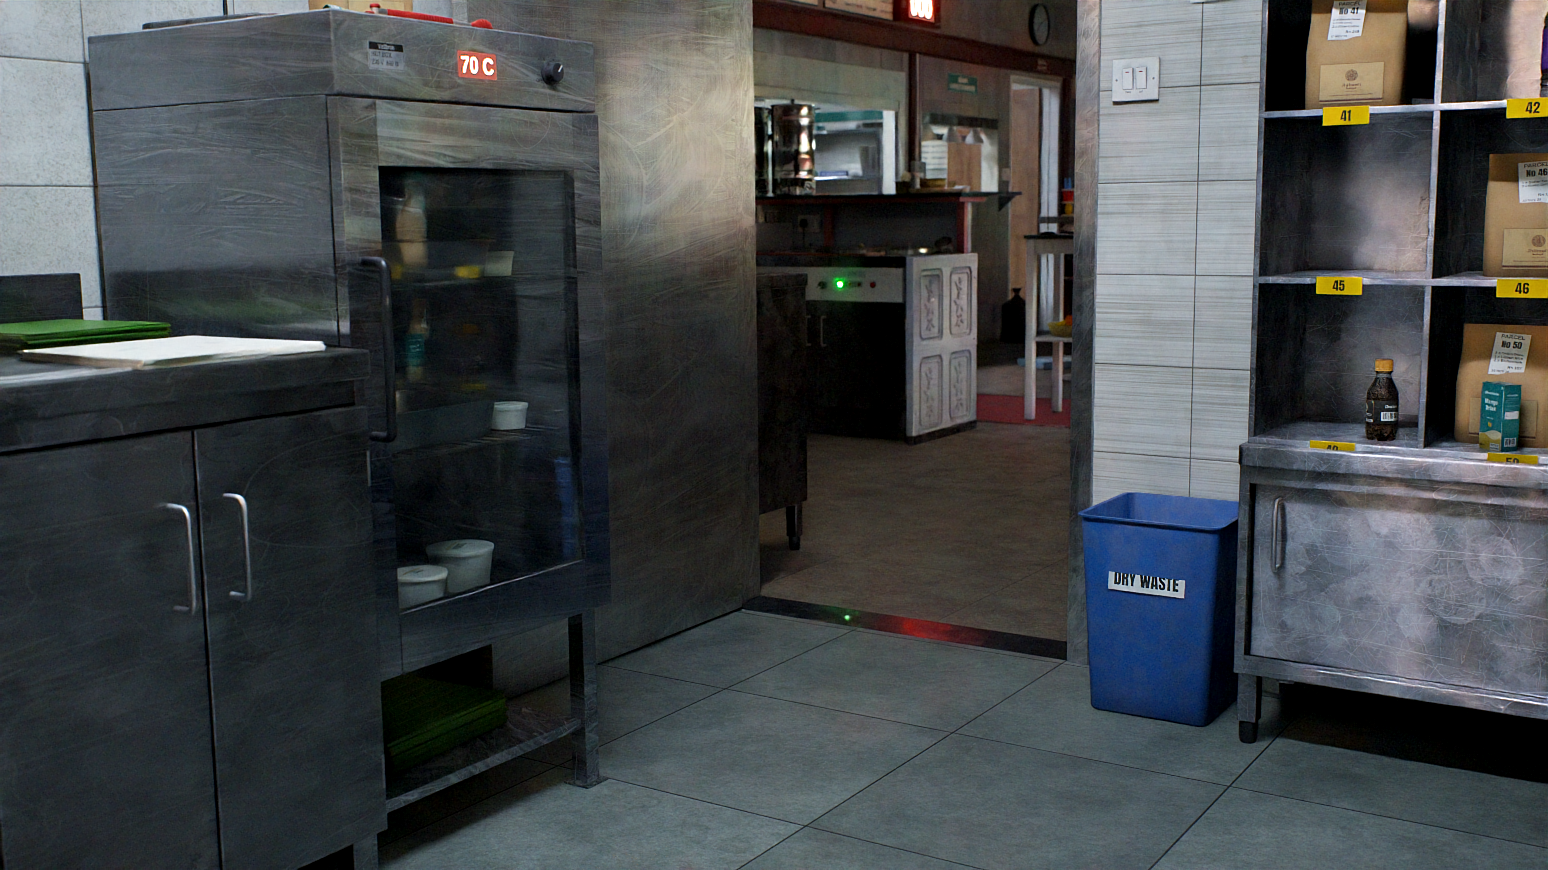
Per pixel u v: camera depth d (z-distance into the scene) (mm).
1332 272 3026
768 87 9355
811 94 9767
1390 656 2852
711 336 3888
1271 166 2898
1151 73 3306
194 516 1950
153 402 1889
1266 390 2973
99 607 1847
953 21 11356
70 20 2510
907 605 4118
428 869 2491
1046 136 13145
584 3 3393
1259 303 2893
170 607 1930
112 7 2571
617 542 3620
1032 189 13247
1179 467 3394
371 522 2198
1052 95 13082
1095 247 3425
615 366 3570
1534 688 2724
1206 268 3306
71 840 1838
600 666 3596
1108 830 2615
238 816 2039
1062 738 3071
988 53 11765
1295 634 2943
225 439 1981
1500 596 2736
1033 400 7649
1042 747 3021
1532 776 2842
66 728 1822
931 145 14381
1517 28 2911
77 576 1820
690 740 3084
